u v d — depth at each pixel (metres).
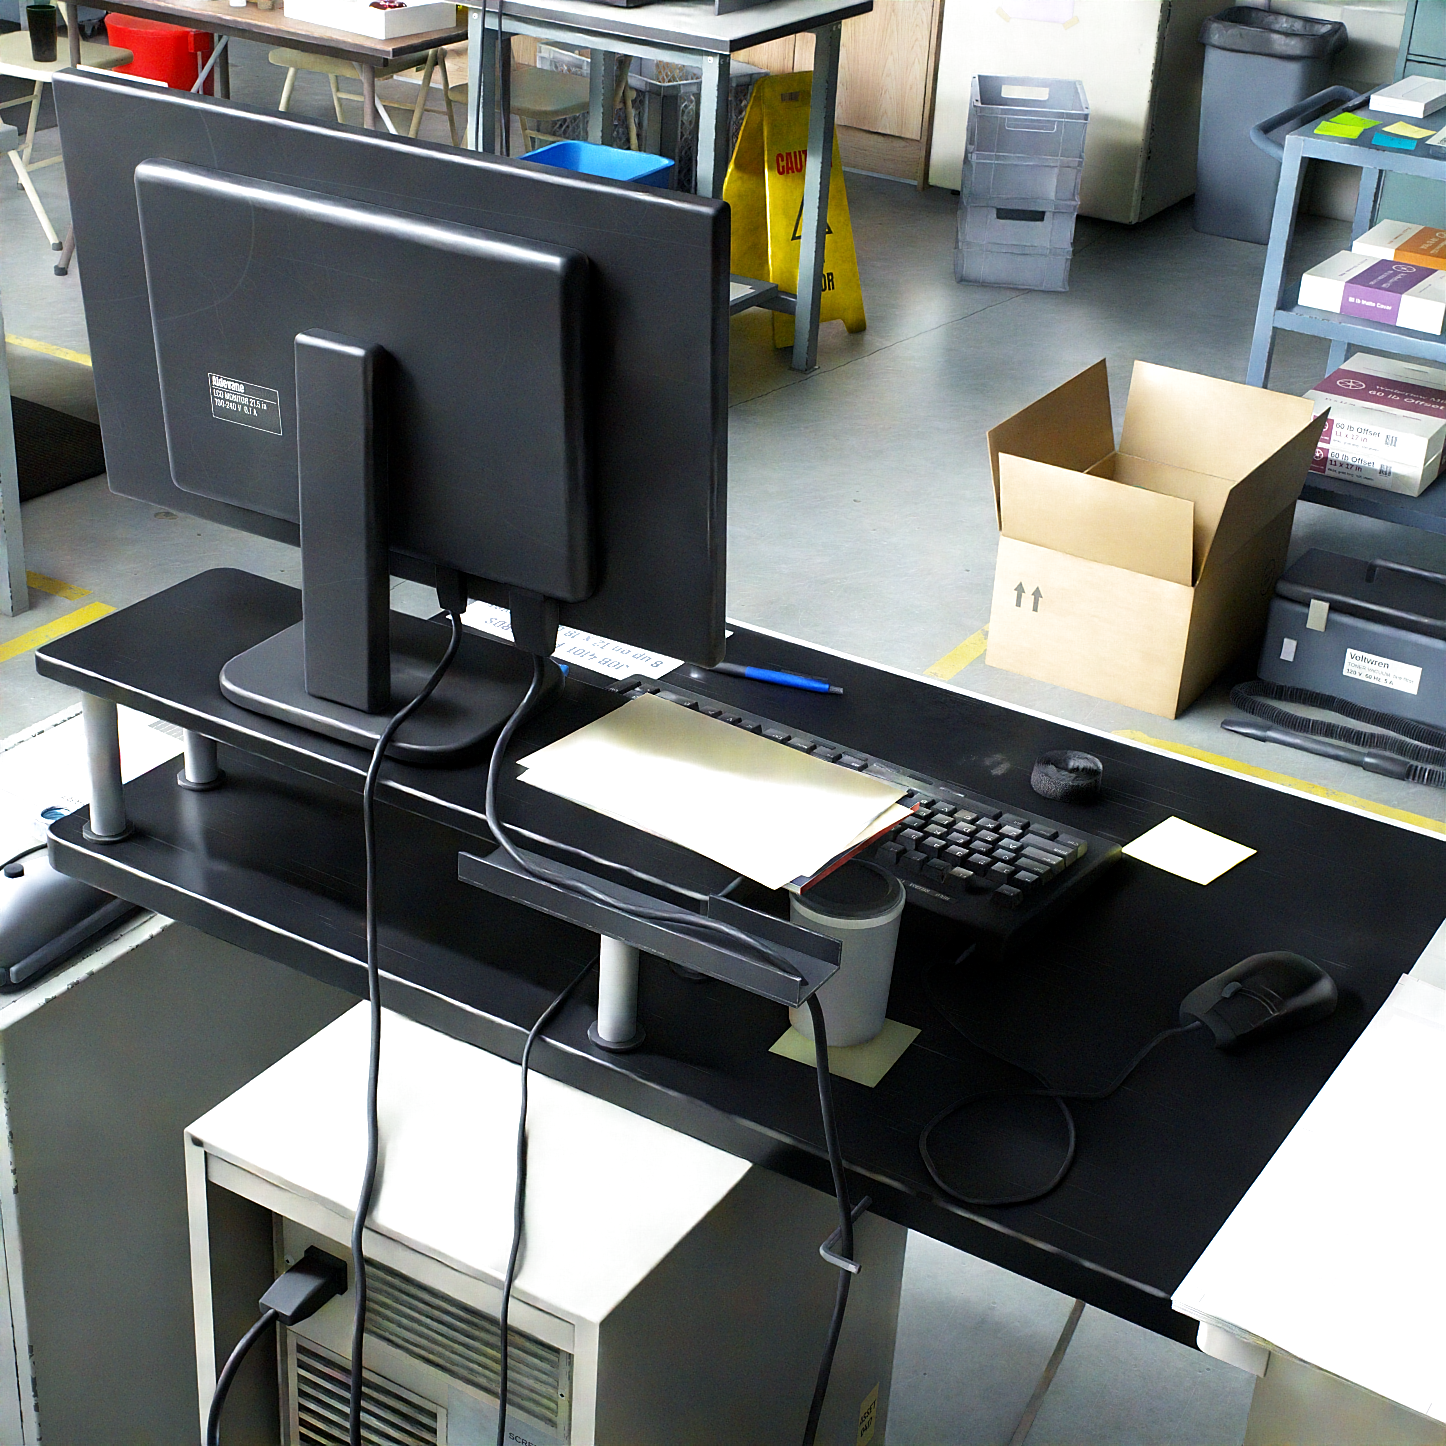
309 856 1.751
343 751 1.583
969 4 6.843
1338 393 4.787
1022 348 5.913
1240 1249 1.301
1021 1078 1.551
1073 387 4.392
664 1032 1.575
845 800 1.543
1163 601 4.052
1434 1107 1.432
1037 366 5.795
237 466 1.610
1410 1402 1.206
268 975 2.133
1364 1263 1.300
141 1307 2.110
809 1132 1.487
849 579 4.592
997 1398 2.625
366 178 1.475
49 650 1.693
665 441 1.453
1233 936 1.721
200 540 4.590
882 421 5.391
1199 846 1.833
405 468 1.534
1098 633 4.140
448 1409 1.537
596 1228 1.442
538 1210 1.454
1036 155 6.198
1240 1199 1.452
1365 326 4.496
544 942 1.664
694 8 5.097
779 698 2.022
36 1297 1.978
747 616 4.415
